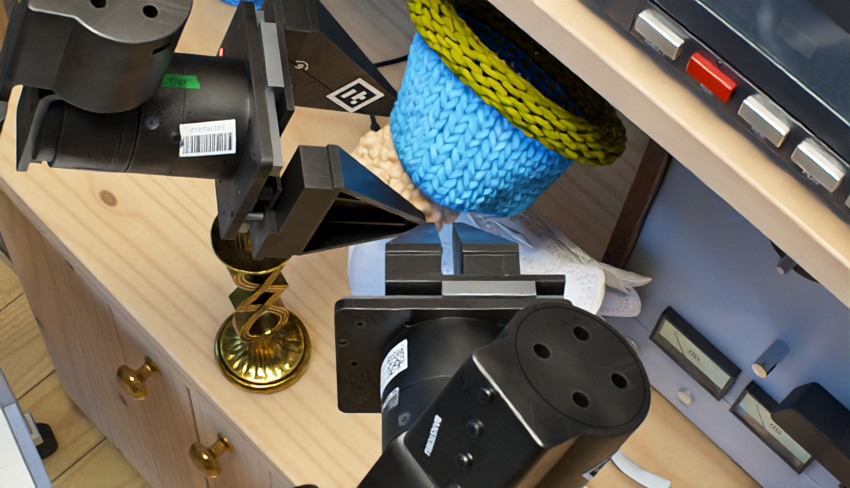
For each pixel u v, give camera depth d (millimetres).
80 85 619
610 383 513
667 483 1025
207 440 1228
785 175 580
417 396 583
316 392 1044
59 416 1813
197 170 696
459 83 705
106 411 1562
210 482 1351
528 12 622
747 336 907
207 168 696
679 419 1055
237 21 718
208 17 1195
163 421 1331
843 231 570
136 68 612
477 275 617
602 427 496
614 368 519
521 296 611
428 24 698
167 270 1082
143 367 1188
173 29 604
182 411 1229
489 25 786
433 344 599
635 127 1174
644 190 878
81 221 1096
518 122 689
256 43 700
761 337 895
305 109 1159
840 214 573
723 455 1044
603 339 527
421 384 586
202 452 1145
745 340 912
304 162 678
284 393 1042
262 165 666
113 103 632
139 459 1605
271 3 720
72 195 1106
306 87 763
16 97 1145
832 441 858
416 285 616
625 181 1149
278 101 699
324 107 782
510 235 879
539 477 506
